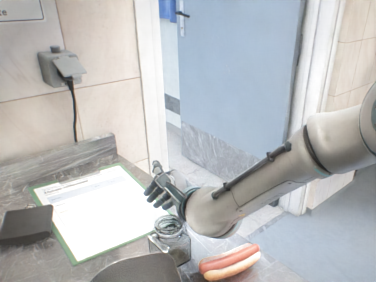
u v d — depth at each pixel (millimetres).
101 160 998
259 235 2114
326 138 388
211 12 2092
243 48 2028
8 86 810
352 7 1673
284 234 2139
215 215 526
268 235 2120
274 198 488
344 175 2492
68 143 969
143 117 1115
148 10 972
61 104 913
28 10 777
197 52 2295
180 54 2414
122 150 1107
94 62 932
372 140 332
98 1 879
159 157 1215
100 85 970
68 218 774
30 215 745
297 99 1967
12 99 827
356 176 2793
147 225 774
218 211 520
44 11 803
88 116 980
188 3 2191
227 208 509
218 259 657
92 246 708
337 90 1898
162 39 2858
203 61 2288
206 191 556
